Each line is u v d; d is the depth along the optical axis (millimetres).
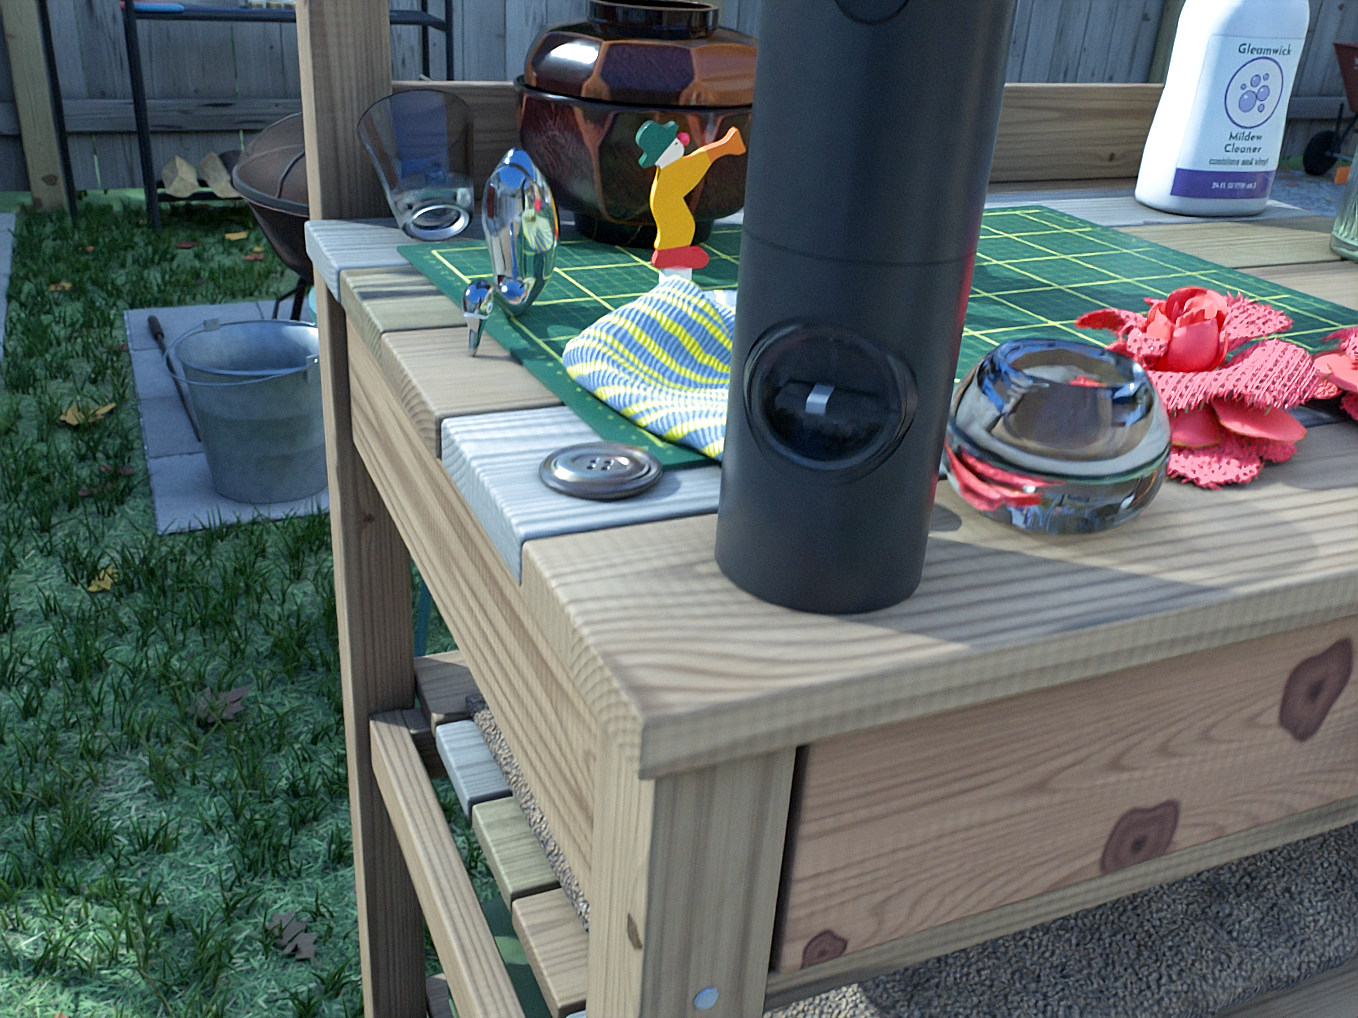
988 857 405
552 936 676
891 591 356
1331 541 417
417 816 782
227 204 3854
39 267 3194
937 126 295
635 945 363
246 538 1974
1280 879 729
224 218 3746
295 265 2387
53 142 3696
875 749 360
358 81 692
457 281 612
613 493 408
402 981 996
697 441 436
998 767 387
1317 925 699
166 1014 1186
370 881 939
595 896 393
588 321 569
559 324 563
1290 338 613
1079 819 417
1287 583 389
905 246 307
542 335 547
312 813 1450
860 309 313
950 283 319
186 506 2096
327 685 1678
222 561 1864
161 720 1588
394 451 657
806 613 354
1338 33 5667
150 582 1882
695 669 325
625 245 688
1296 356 474
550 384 495
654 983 365
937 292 317
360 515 806
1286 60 833
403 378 512
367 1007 1025
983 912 425
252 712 1555
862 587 350
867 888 386
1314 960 680
